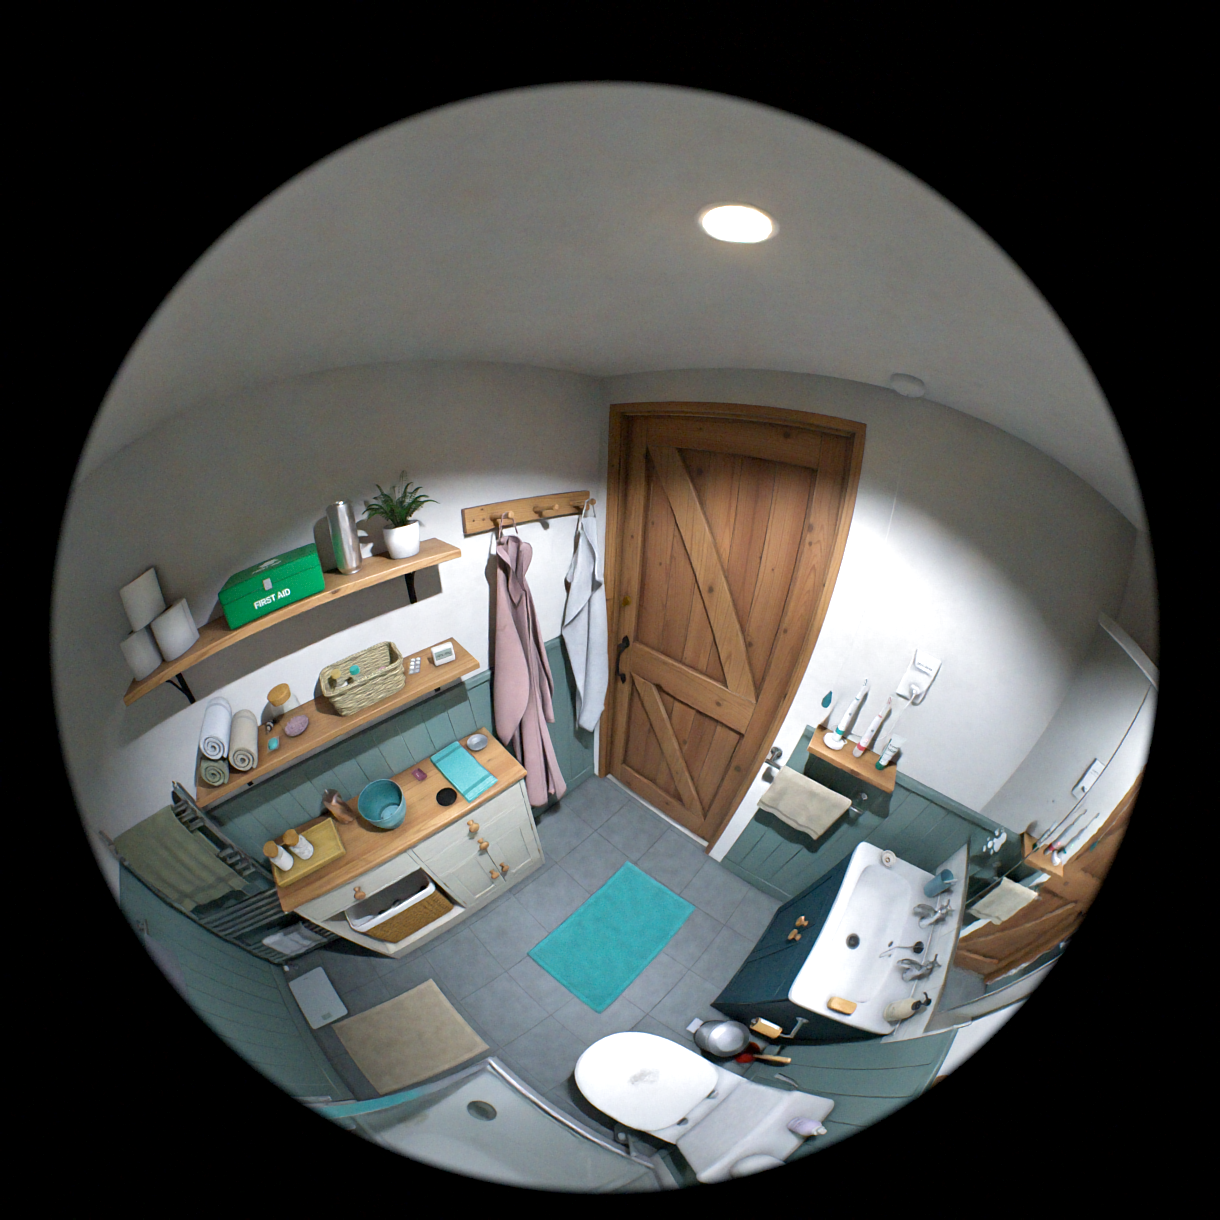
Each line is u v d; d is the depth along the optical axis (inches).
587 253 9.45
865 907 27.05
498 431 34.25
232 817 20.49
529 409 35.61
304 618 25.85
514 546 38.52
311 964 27.43
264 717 24.15
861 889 29.34
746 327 16.91
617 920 50.70
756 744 48.42
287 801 27.35
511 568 35.89
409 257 6.97
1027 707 15.79
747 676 45.87
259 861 23.51
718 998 32.60
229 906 15.96
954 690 23.28
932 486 19.71
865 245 3.80
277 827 26.20
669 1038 28.88
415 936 39.52
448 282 10.55
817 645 34.80
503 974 39.28
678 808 68.36
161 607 10.60
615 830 69.33
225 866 16.45
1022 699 16.34
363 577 24.13
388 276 7.95
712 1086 13.69
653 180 3.81
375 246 5.10
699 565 45.17
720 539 42.47
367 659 31.80
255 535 19.11
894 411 19.34
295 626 25.26
